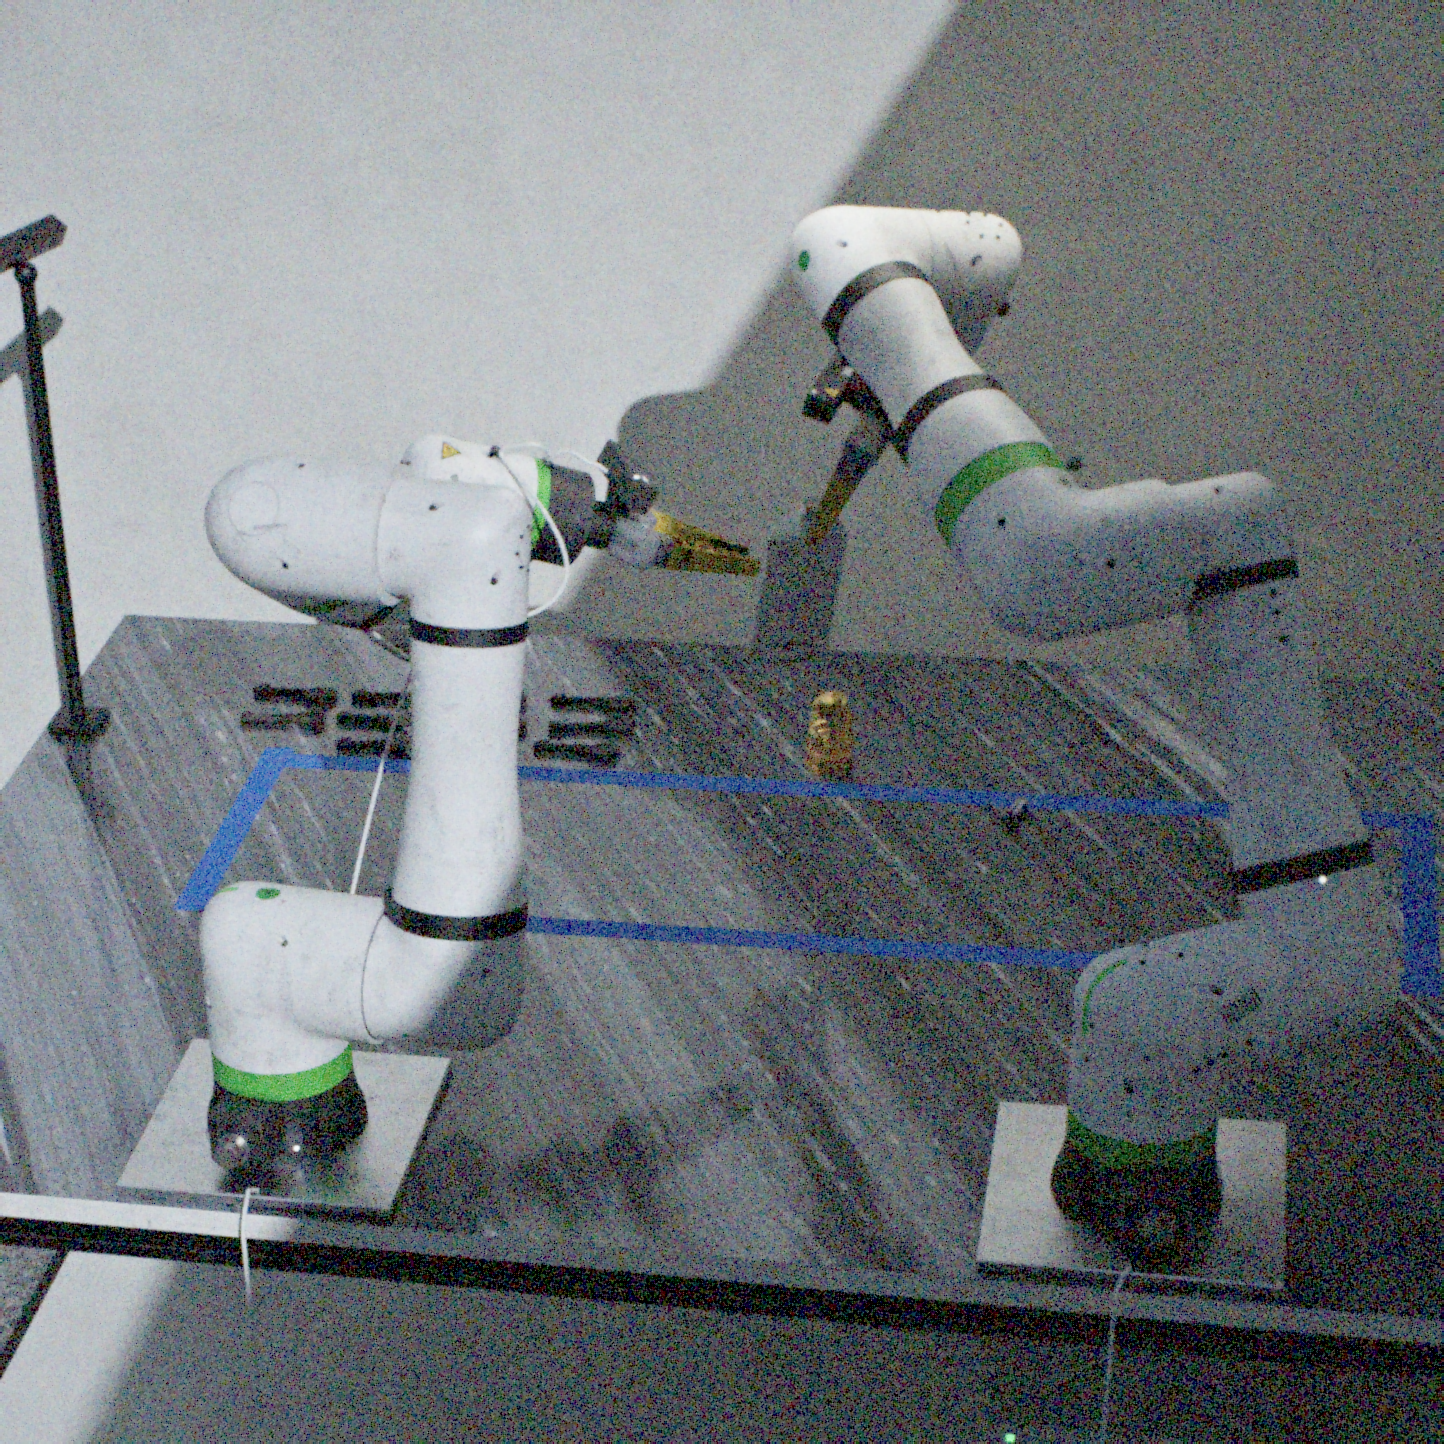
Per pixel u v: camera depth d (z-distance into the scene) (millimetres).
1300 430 3889
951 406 2955
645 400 4040
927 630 4131
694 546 3413
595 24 3799
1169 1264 2932
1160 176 3759
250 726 3949
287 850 3683
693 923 3505
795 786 3756
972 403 2950
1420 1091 3170
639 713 3931
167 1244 3146
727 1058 3276
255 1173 3120
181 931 3540
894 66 3754
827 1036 3302
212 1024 3098
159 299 4102
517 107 3872
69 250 4091
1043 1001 3340
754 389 4003
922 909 3508
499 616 2861
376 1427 3869
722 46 3782
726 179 3867
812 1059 3268
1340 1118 3137
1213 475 3941
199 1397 3932
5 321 4162
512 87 3860
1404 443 3871
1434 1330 2874
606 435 4077
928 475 2956
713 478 4078
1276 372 3856
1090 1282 2936
